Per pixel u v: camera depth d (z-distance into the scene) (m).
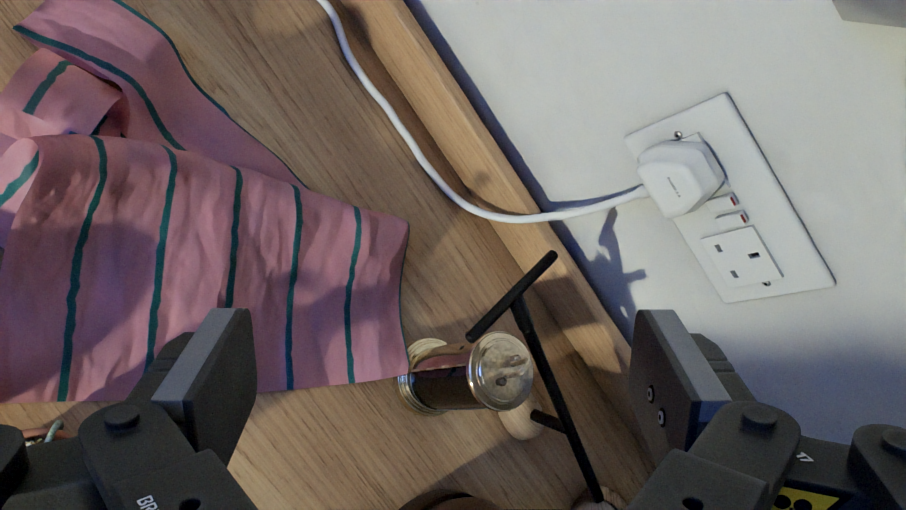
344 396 0.533
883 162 0.419
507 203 0.601
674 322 0.146
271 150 0.536
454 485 0.569
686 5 0.440
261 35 0.548
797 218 0.471
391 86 0.602
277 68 0.550
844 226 0.457
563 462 0.630
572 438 0.560
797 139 0.444
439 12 0.571
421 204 0.598
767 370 0.568
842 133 0.425
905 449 0.105
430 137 0.614
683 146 0.478
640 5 0.459
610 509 0.593
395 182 0.588
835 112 0.420
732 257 0.515
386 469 0.541
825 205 0.457
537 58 0.535
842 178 0.440
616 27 0.479
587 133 0.546
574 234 0.618
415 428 0.560
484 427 0.593
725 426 0.112
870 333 0.490
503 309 0.481
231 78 0.529
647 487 0.091
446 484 0.566
